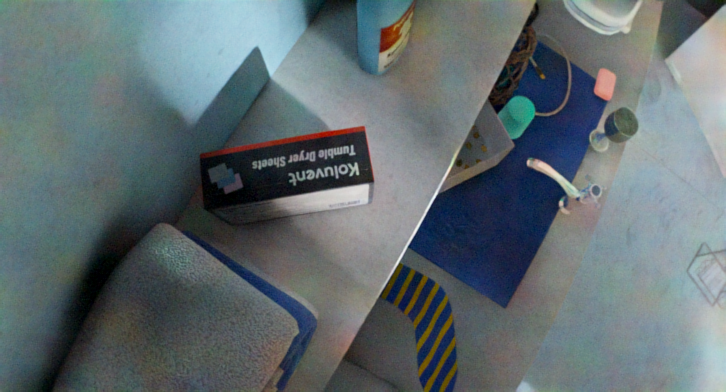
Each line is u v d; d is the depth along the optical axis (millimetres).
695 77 1931
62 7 212
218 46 409
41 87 230
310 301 505
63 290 350
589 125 1104
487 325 1005
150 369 336
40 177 266
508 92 1030
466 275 1027
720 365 1771
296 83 557
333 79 558
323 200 469
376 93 555
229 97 488
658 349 1802
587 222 1054
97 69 273
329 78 558
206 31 376
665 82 2083
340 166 432
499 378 980
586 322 1835
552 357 1806
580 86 1127
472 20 578
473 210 1057
